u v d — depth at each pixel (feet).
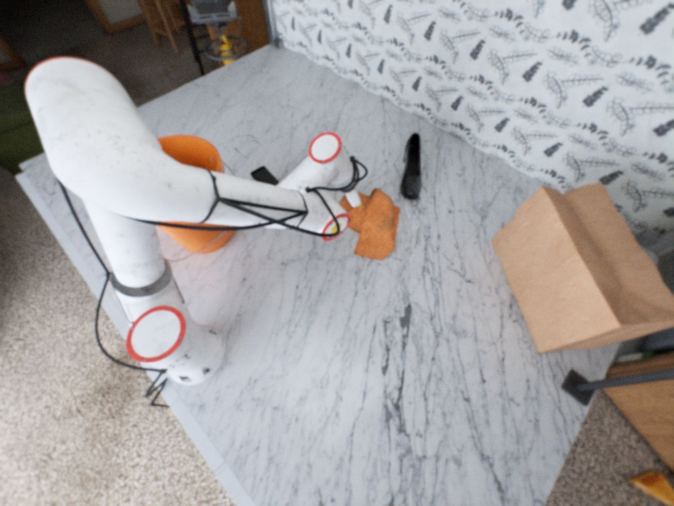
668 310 1.936
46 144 1.077
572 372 2.445
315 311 2.760
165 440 4.659
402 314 2.741
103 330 5.544
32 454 4.576
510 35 2.860
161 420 4.798
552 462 2.171
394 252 3.077
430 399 2.384
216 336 2.520
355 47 4.180
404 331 2.662
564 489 4.328
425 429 2.280
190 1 11.214
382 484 2.112
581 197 2.399
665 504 4.237
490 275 2.938
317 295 2.840
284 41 5.114
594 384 2.223
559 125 3.044
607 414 4.809
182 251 3.096
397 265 3.000
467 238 3.159
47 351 5.356
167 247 3.122
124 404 4.918
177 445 4.625
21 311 5.739
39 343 5.429
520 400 2.377
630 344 5.361
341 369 2.502
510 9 2.739
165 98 4.446
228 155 3.819
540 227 2.428
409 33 3.527
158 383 2.464
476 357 2.546
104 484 4.385
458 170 3.664
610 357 2.540
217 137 3.996
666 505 4.232
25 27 11.574
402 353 2.566
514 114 3.278
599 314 1.955
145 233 1.754
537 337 2.533
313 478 2.131
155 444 4.633
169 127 4.106
